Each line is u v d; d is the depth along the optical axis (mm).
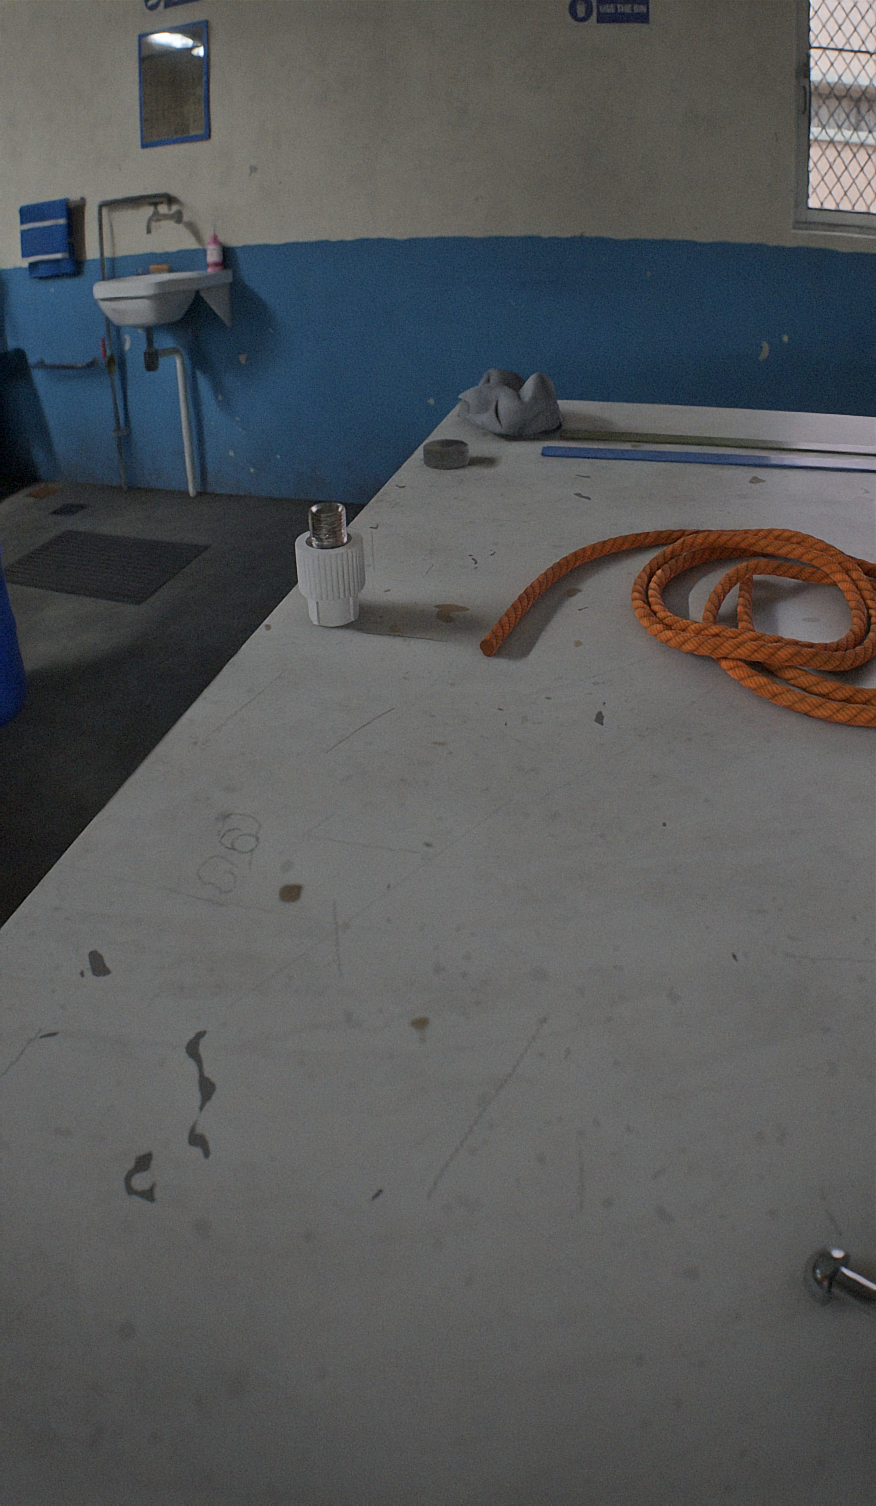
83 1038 177
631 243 2512
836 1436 87
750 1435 91
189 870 244
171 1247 128
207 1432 93
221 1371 104
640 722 327
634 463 677
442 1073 178
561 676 365
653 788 286
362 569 413
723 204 2412
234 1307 118
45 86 2789
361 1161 154
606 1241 134
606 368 2641
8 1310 106
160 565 2419
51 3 2686
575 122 2443
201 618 2103
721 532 478
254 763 302
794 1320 111
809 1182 140
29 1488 76
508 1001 200
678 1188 144
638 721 328
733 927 219
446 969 211
